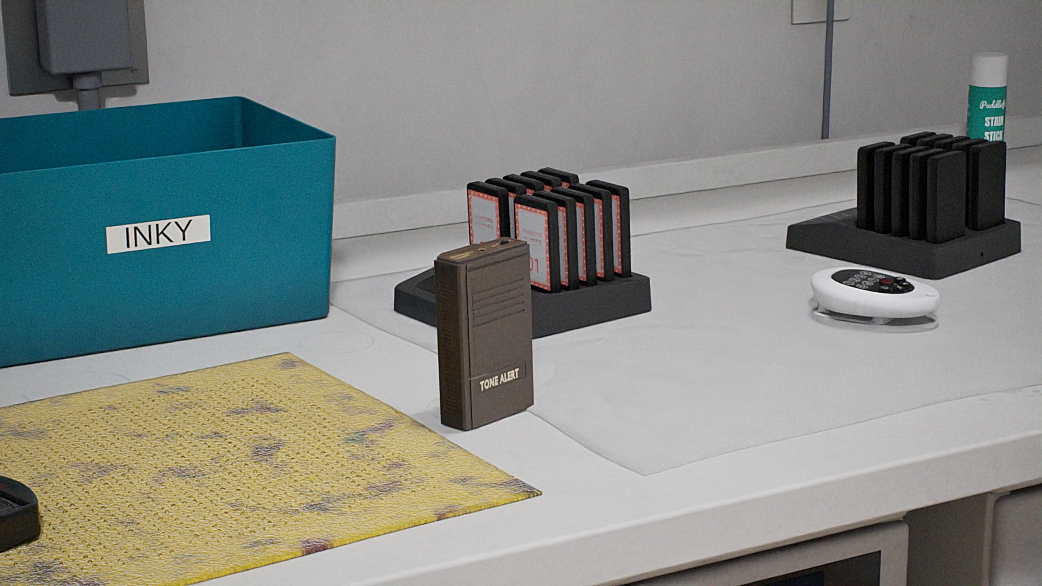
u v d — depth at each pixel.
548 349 1.227
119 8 1.481
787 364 1.191
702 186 1.682
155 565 0.897
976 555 1.240
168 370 1.197
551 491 0.989
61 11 1.460
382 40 1.645
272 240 1.266
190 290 1.249
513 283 1.084
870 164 1.422
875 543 1.170
